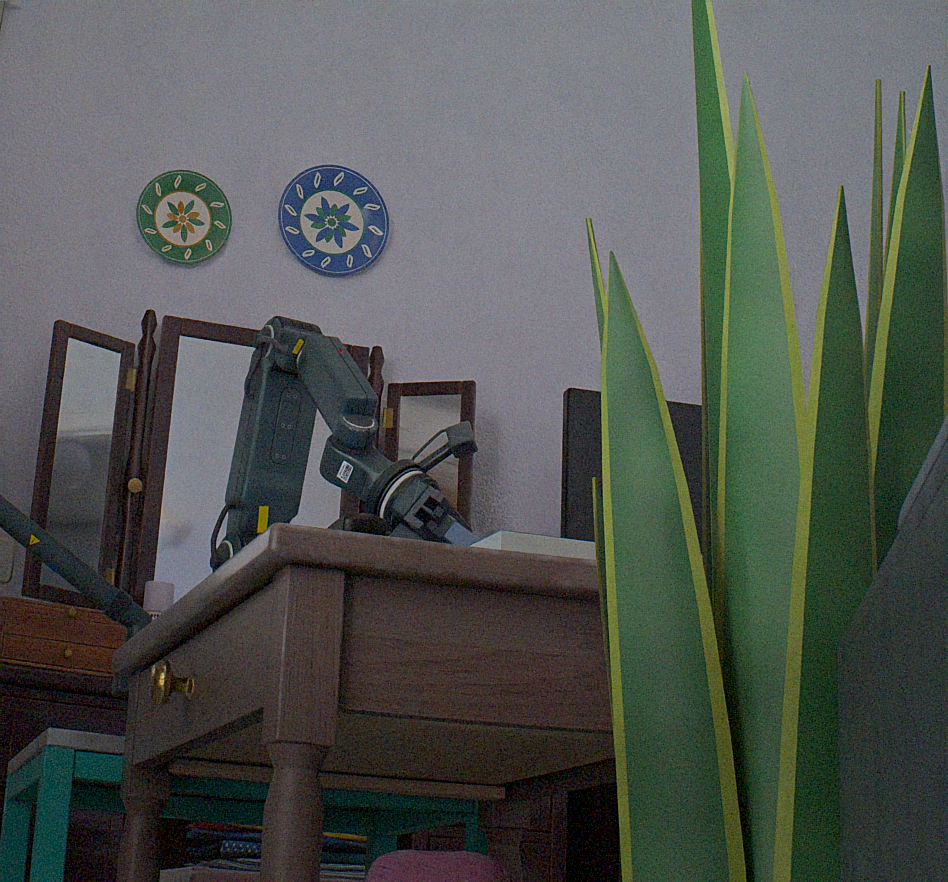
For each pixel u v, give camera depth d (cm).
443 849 278.5
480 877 135.2
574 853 301.5
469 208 383.4
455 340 369.0
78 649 276.9
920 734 50.8
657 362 381.2
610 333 89.2
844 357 82.1
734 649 84.1
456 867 136.0
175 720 136.7
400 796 161.2
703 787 79.8
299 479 188.0
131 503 324.7
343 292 365.9
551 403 369.4
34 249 349.2
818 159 417.6
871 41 438.1
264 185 370.8
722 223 97.6
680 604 83.4
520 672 114.5
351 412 174.8
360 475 172.2
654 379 87.8
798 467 85.9
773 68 425.0
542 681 114.7
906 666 54.2
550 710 114.0
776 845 75.2
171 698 139.7
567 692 114.9
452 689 112.6
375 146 382.9
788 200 409.9
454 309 372.0
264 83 381.1
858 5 441.8
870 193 418.1
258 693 113.7
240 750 143.8
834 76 429.7
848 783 69.0
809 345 394.8
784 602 83.6
